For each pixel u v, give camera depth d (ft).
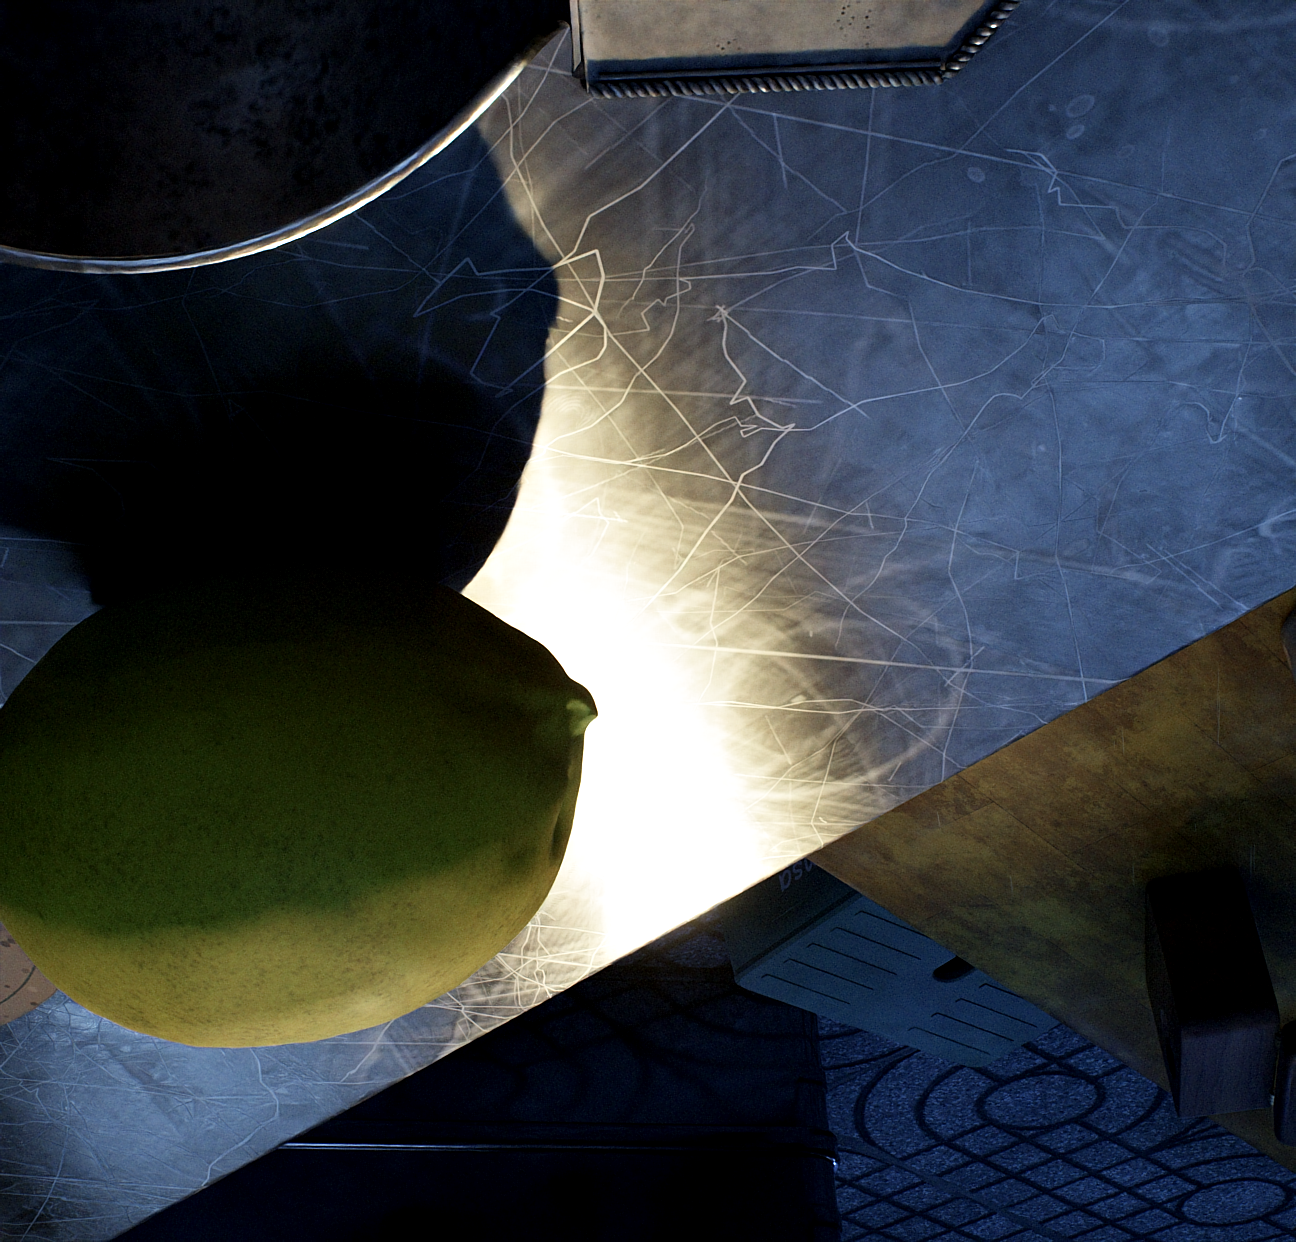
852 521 1.036
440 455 0.986
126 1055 1.444
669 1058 5.987
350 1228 5.531
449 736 0.911
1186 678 2.449
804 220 0.883
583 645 1.105
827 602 1.085
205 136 0.738
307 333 0.922
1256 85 0.838
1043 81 0.832
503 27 0.668
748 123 0.842
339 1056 1.458
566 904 1.311
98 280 0.892
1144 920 2.888
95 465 0.982
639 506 1.020
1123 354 0.953
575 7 0.574
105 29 0.743
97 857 0.899
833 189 0.870
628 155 0.852
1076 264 0.909
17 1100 1.490
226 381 0.942
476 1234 5.564
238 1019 0.936
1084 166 0.866
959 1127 7.128
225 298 0.904
